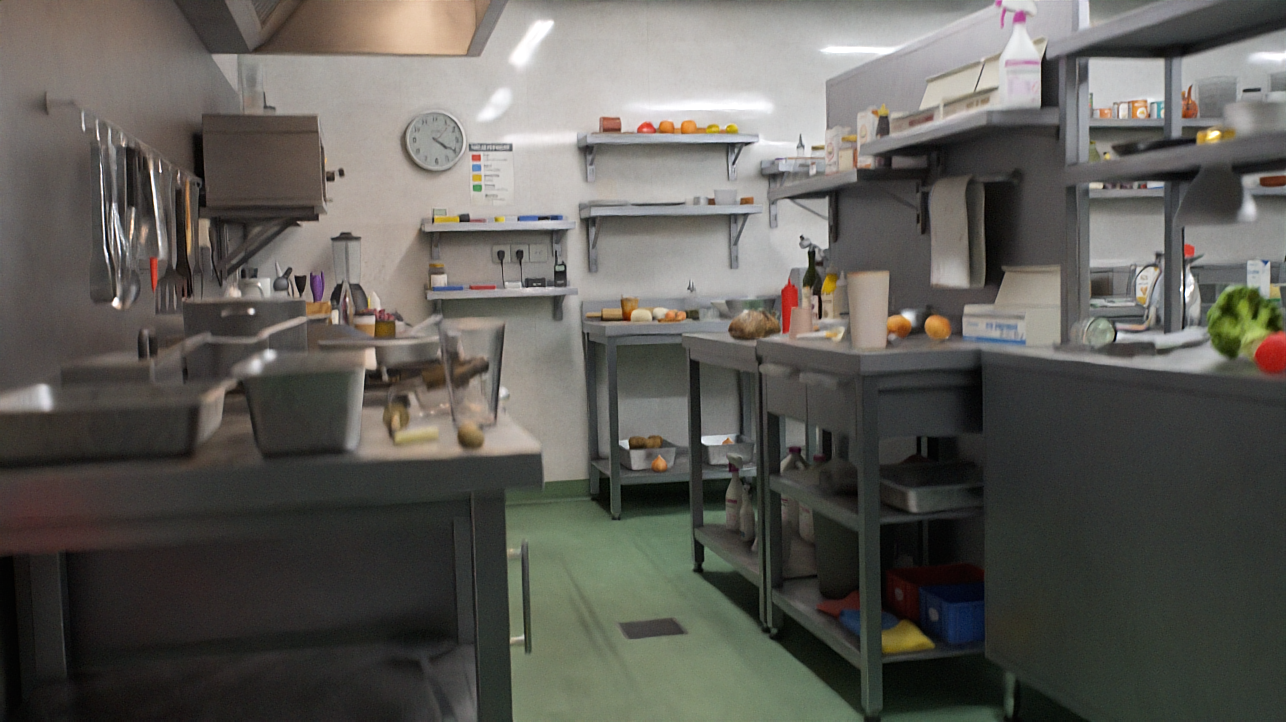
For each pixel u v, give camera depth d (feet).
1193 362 7.749
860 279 9.836
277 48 15.120
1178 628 7.440
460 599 5.999
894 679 10.869
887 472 10.607
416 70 19.151
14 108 6.390
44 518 4.298
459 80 19.303
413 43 15.608
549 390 19.909
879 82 13.557
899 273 13.258
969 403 9.960
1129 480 7.860
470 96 19.355
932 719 9.880
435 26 15.654
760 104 20.394
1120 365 7.897
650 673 11.219
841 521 10.187
